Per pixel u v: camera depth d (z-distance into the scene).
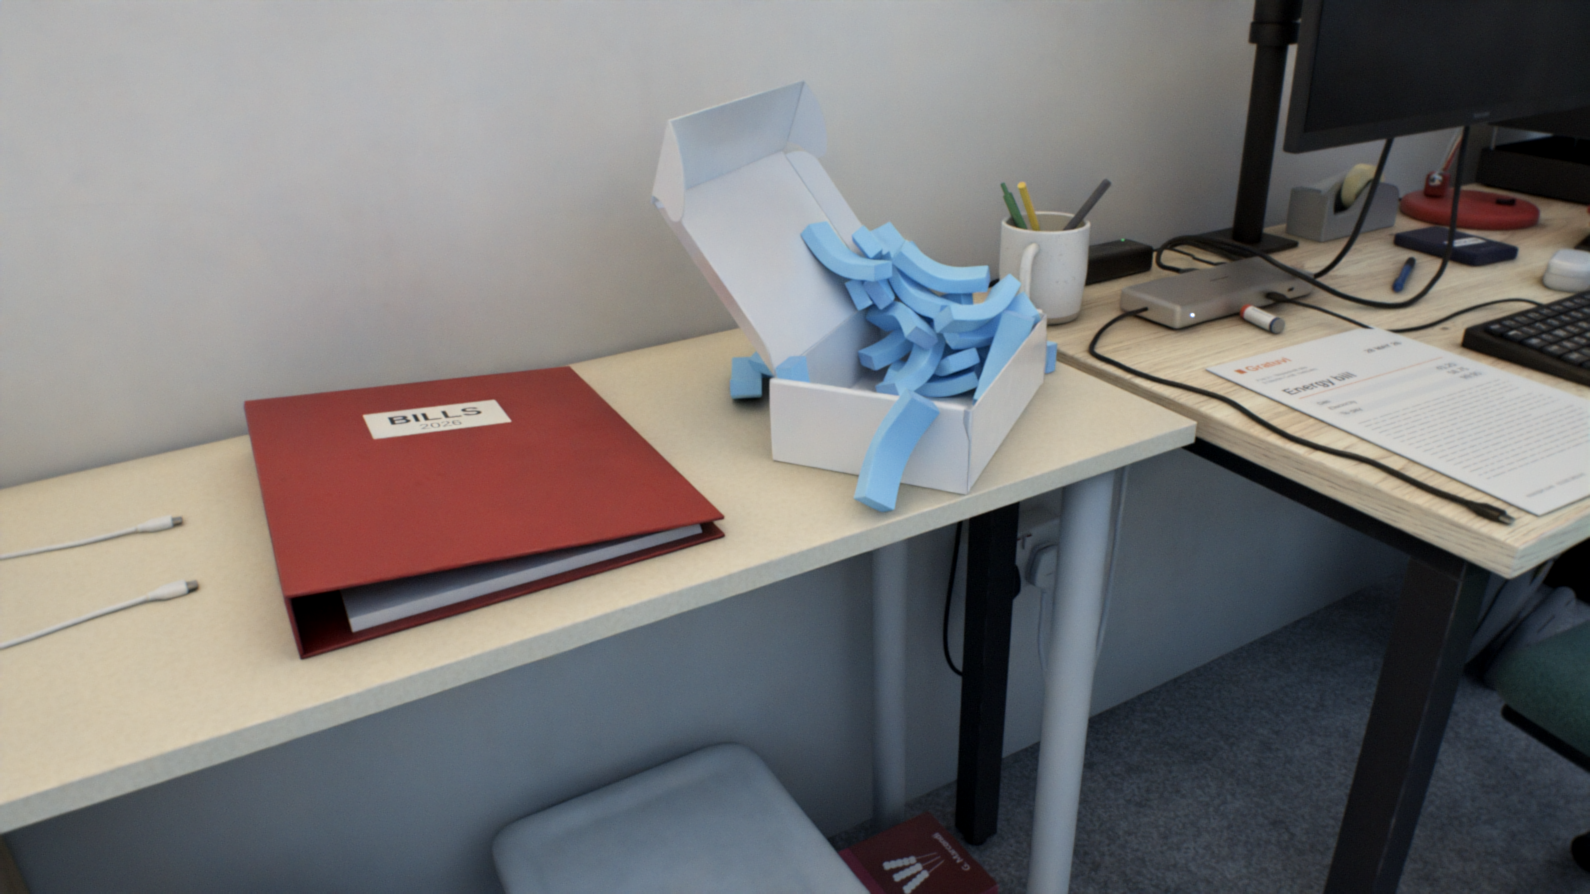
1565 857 1.343
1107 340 1.008
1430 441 0.789
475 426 0.810
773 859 1.074
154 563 0.695
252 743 0.551
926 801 1.487
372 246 0.885
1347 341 0.976
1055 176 1.218
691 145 0.774
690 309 1.051
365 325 0.905
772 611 1.242
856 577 1.288
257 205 0.831
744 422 0.867
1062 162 1.215
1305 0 0.855
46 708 0.561
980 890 1.202
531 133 0.916
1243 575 1.702
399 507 0.680
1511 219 1.313
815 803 1.396
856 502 0.740
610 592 0.649
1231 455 0.875
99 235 0.785
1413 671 0.772
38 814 0.509
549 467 0.750
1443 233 1.262
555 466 0.752
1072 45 1.164
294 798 1.028
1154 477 1.500
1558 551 0.691
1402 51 0.917
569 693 1.143
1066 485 0.873
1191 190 1.334
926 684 1.419
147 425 0.848
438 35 0.852
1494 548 0.672
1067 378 0.928
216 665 0.593
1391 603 1.869
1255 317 1.024
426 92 0.863
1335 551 1.819
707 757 1.203
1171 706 1.648
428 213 0.898
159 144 0.784
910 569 1.327
